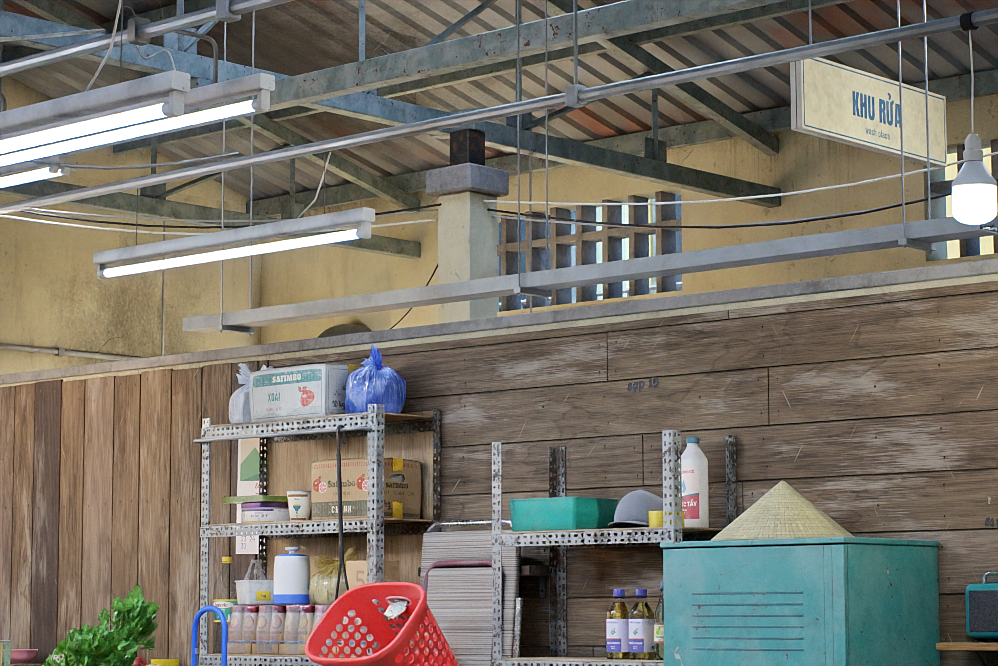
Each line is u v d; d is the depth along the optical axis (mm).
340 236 6749
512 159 13958
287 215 13825
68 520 8972
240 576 8282
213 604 7942
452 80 12770
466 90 13190
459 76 12737
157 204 13039
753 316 6871
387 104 10517
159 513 8612
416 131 6580
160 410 8658
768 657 6165
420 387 7762
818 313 6713
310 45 12930
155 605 6220
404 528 7745
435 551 7449
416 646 6911
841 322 6657
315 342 8124
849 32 11694
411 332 7813
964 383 6370
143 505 8678
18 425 9240
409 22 12467
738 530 6350
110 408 8858
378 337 7917
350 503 7558
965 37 11576
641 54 11961
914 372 6480
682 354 7033
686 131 13084
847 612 6026
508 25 12271
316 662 6982
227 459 8383
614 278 7823
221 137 14524
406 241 14520
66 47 5670
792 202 12730
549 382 7382
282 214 13795
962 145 12084
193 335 15114
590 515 6984
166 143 14420
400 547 7754
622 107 13131
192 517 8485
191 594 8452
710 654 6293
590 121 13328
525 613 7366
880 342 6563
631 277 7800
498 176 10710
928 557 6337
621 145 13395
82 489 8931
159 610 8564
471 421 7593
